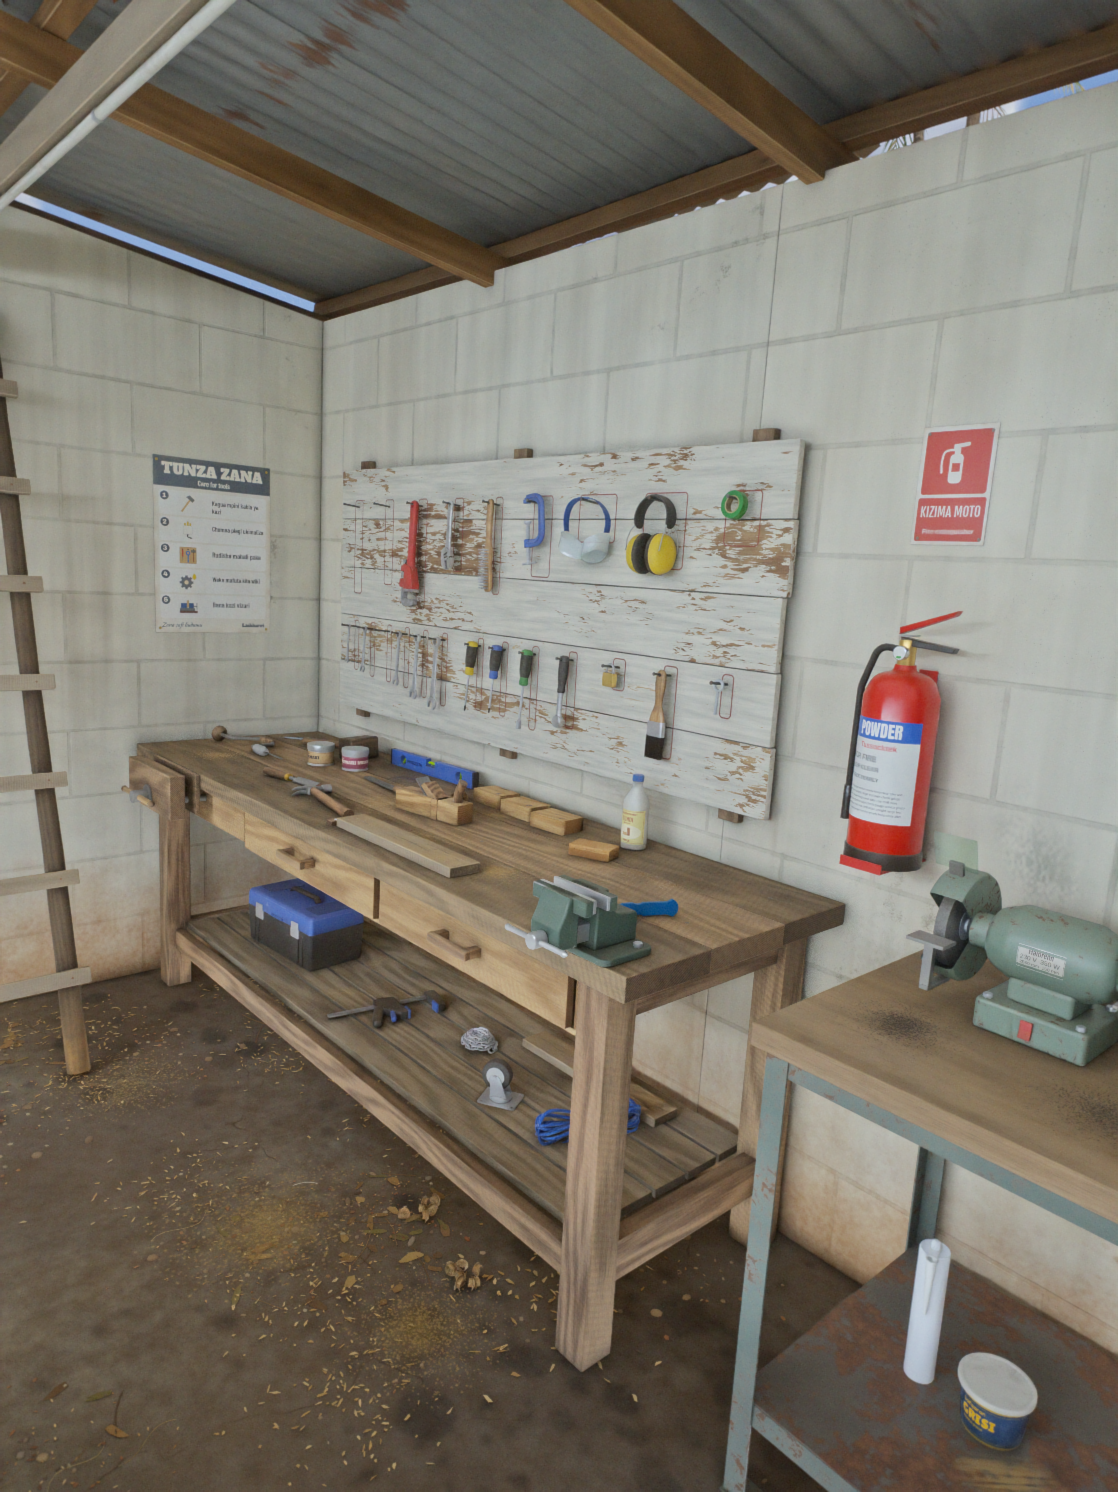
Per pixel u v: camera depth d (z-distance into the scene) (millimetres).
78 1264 2127
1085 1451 1581
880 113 2015
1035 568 1802
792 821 2243
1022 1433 1570
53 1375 1845
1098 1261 1817
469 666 2965
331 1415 1791
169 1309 2016
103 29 2112
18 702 3166
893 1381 1691
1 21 2002
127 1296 2045
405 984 3070
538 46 1995
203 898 3702
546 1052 2641
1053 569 1779
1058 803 1804
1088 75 1760
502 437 2909
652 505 2427
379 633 3421
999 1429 1559
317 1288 2095
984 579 1873
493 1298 2095
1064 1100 1354
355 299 3546
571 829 2571
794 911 2064
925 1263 1661
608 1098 1824
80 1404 1787
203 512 3450
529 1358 1943
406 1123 2384
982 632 1883
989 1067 1434
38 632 3169
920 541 1960
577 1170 1876
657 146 2293
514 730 2903
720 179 2318
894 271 1961
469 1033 2688
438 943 2084
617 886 2159
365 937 3432
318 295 3686
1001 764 1876
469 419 3020
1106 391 1693
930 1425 1609
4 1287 2053
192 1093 2812
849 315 2041
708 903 2082
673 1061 2583
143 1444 1715
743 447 2210
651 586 2450
